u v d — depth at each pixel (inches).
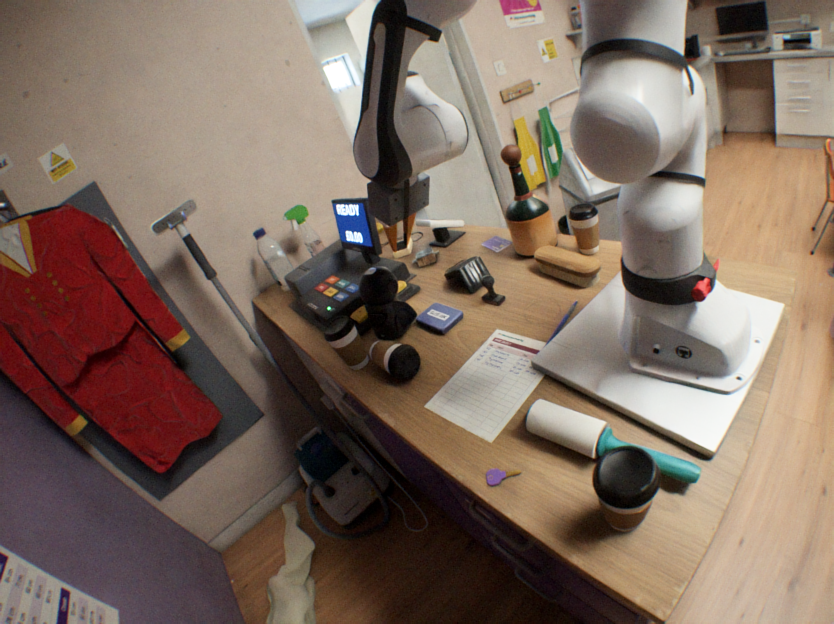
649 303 17.97
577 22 86.21
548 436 18.32
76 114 33.93
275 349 59.48
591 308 25.37
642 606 11.02
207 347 51.84
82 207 37.02
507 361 25.33
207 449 54.20
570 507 15.73
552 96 88.99
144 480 47.86
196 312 50.28
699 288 15.51
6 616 15.21
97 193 37.91
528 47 80.11
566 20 86.93
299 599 42.69
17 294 30.29
